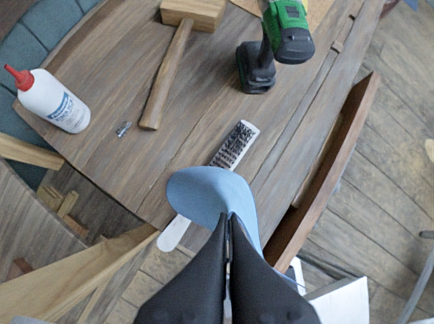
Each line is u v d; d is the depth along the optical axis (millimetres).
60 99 323
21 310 124
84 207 706
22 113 428
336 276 718
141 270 1206
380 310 1279
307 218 404
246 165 456
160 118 422
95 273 269
